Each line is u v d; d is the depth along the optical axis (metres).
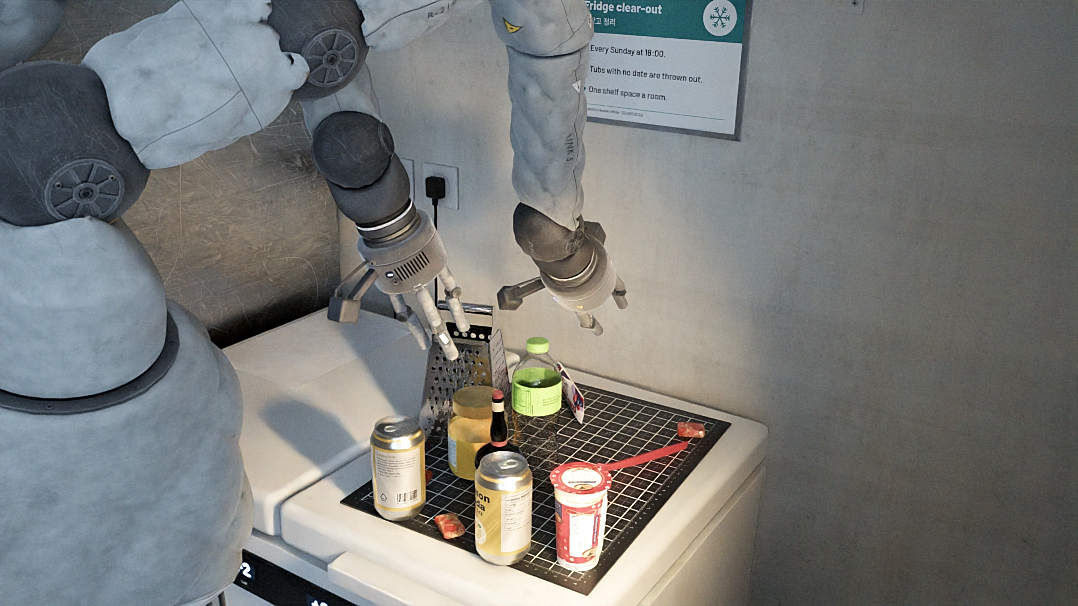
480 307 1.324
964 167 1.313
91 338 0.658
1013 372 1.356
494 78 1.698
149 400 0.709
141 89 0.608
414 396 1.512
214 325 1.719
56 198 0.598
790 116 1.426
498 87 1.699
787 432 1.582
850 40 1.347
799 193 1.453
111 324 0.662
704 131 1.502
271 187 1.765
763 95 1.439
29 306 0.625
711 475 1.304
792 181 1.453
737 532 1.417
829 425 1.537
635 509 1.214
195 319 0.848
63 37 1.370
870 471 1.521
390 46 0.704
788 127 1.432
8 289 0.622
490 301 1.854
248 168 1.710
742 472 1.373
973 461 1.425
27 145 0.579
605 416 1.454
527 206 0.997
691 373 1.651
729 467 1.333
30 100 0.585
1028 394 1.353
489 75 1.702
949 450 1.440
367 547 1.141
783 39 1.398
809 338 1.512
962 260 1.350
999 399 1.377
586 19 0.819
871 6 1.318
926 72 1.304
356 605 1.190
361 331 1.761
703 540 1.288
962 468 1.437
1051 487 1.372
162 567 0.781
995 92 1.264
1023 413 1.364
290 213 1.819
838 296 1.466
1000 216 1.305
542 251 0.997
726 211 1.528
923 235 1.370
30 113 0.581
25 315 0.629
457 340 1.322
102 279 0.645
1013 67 1.244
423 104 1.804
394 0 0.678
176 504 0.779
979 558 1.463
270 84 0.652
